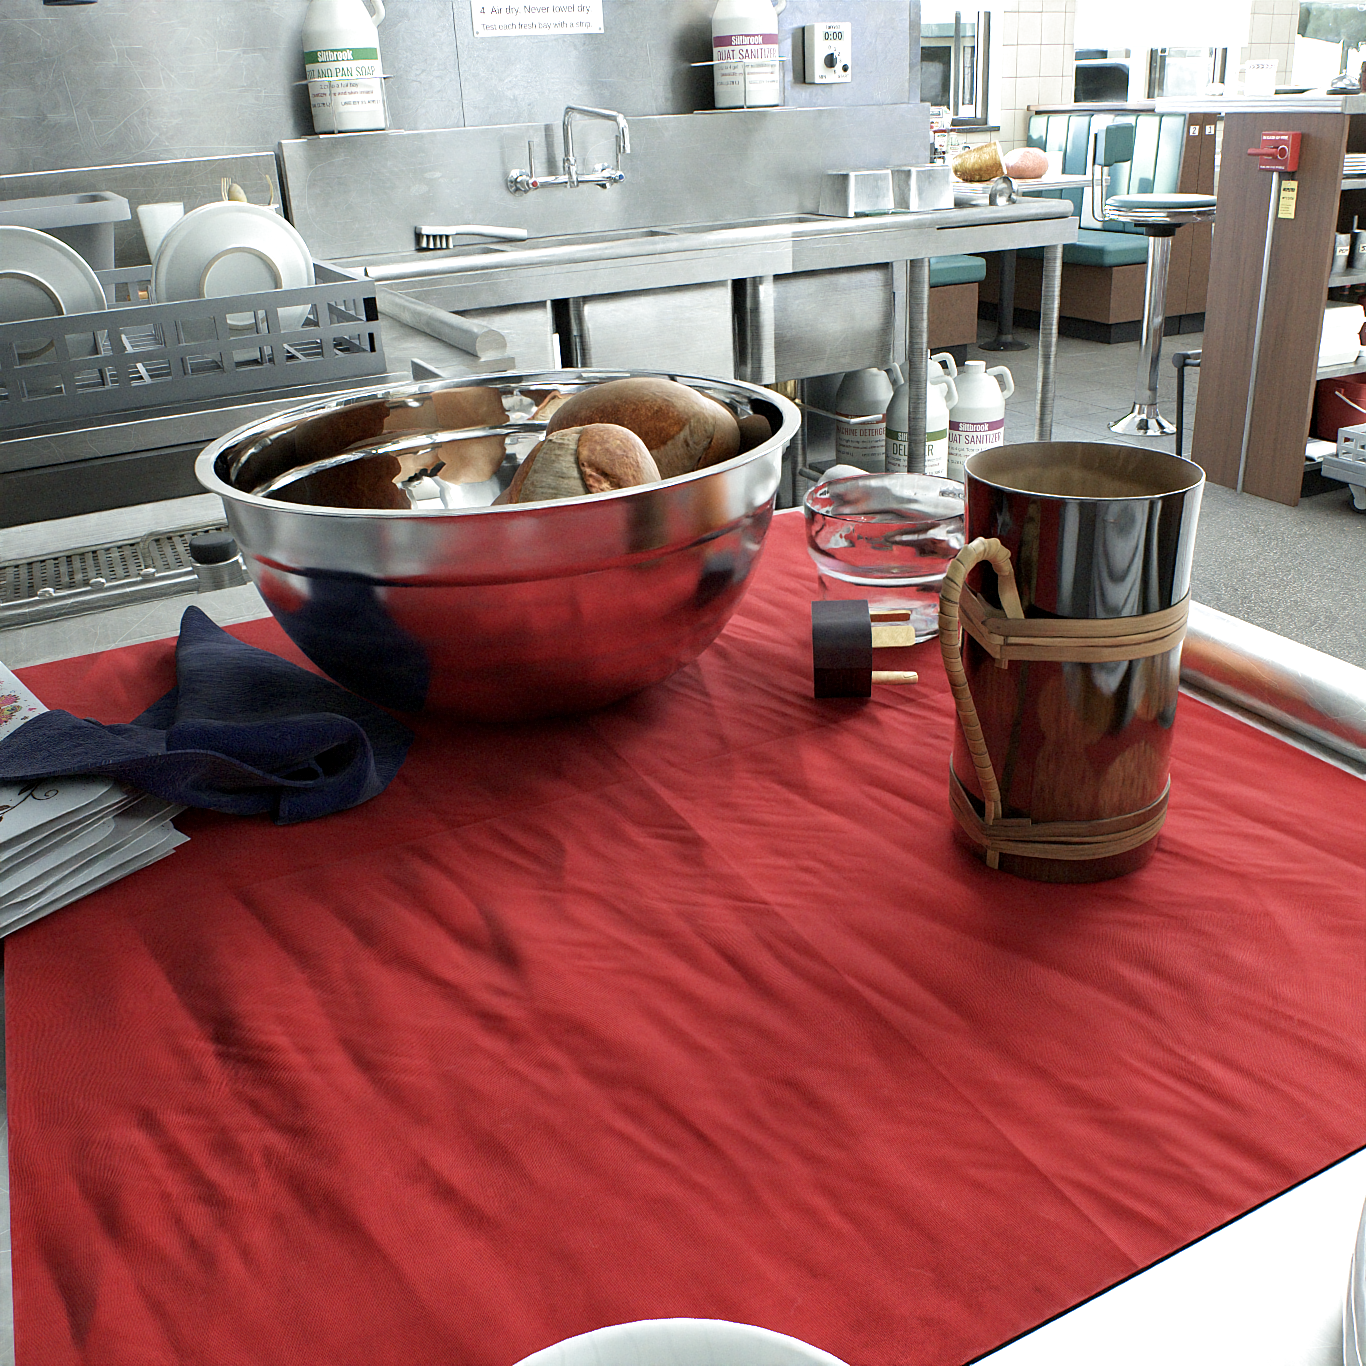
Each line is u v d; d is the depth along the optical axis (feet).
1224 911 1.416
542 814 1.689
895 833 1.603
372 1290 1.009
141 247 8.165
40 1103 1.221
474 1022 1.309
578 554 1.642
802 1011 1.300
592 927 1.452
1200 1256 1.002
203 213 4.446
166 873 1.597
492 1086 1.221
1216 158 21.324
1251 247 11.560
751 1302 0.984
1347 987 1.284
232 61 8.213
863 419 8.913
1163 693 1.408
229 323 4.660
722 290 8.436
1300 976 1.305
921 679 2.015
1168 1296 0.970
